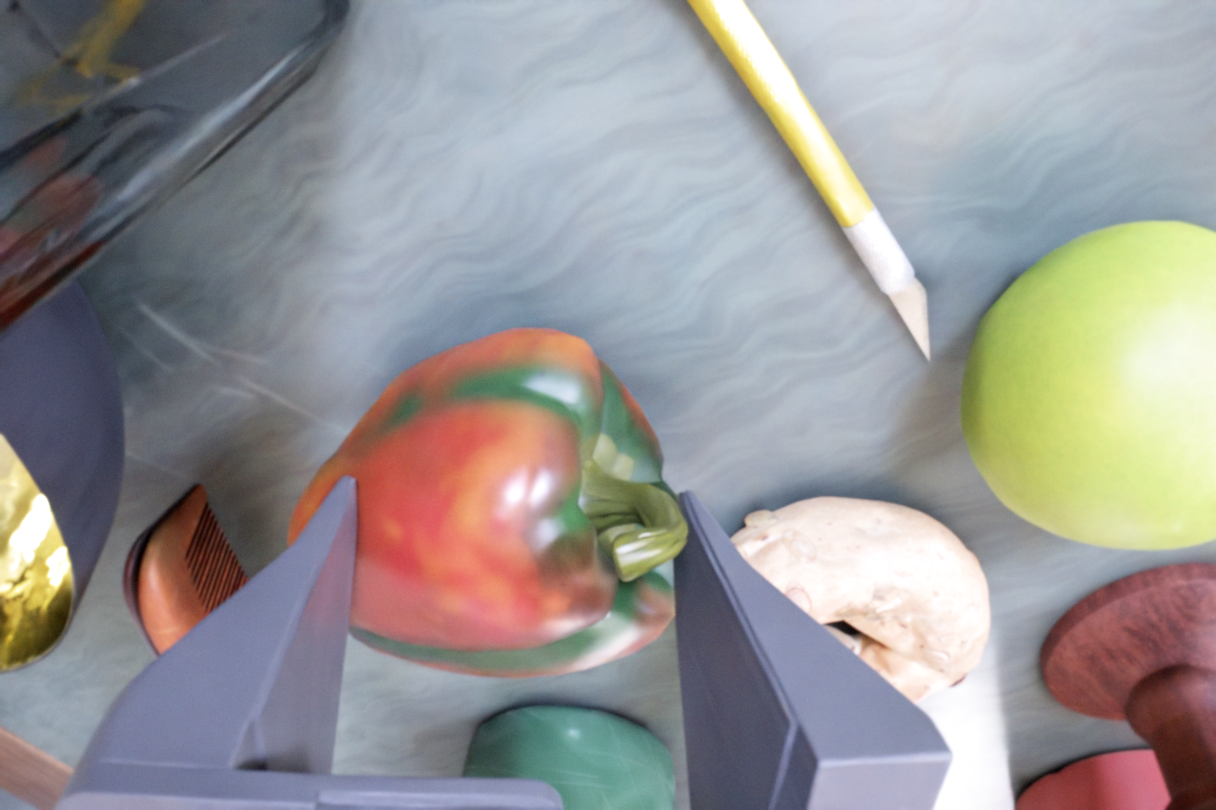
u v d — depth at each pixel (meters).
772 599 0.149
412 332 0.221
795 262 0.200
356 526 0.177
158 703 0.109
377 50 0.177
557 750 0.301
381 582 0.176
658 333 0.216
